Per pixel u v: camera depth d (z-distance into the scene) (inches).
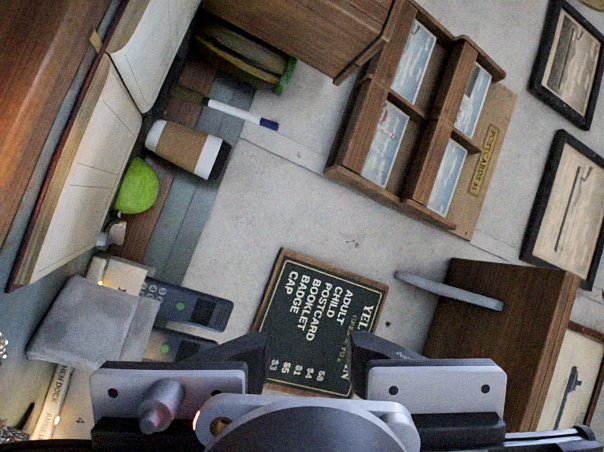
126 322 15.59
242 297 28.22
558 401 40.89
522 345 25.75
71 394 20.01
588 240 41.59
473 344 29.44
